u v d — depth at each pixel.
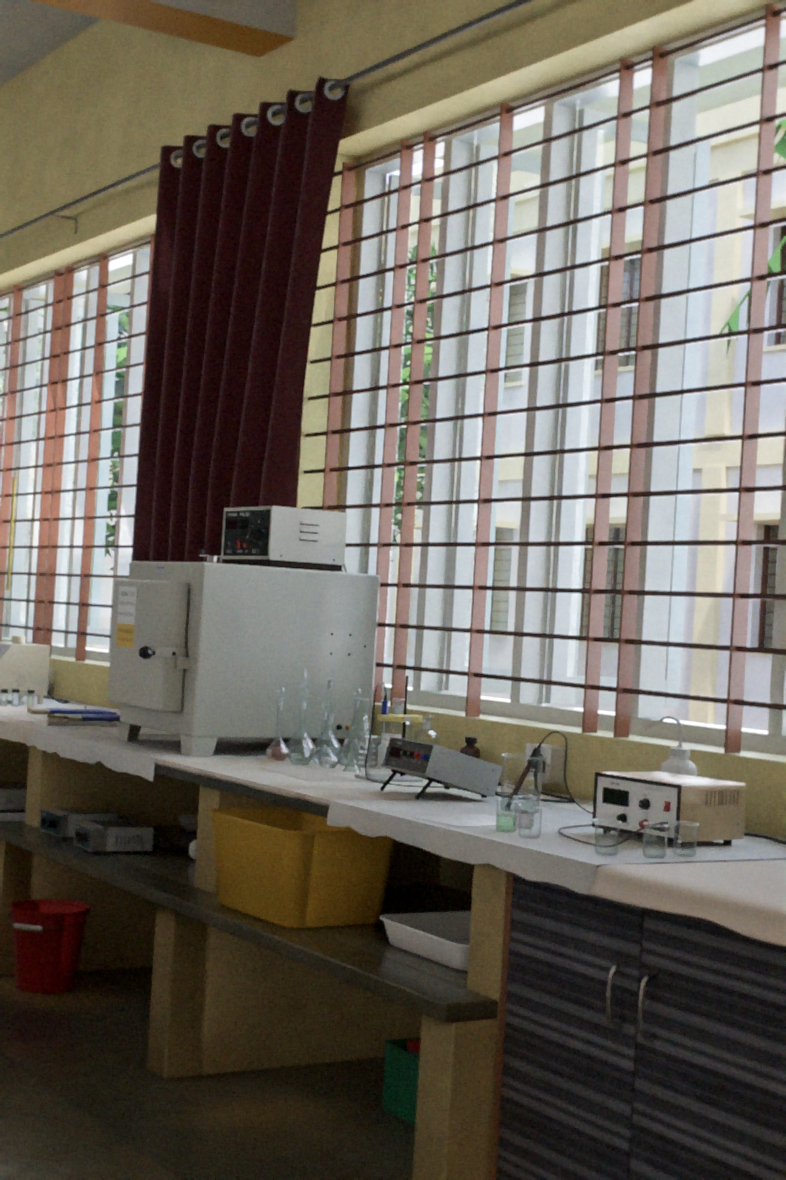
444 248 5.112
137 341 7.047
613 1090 2.997
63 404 7.292
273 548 4.850
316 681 4.886
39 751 5.373
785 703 3.851
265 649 4.798
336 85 5.188
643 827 3.354
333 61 5.432
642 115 5.123
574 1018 3.097
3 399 8.291
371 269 5.541
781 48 4.470
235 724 4.754
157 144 6.548
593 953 3.063
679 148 4.047
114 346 8.483
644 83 4.485
